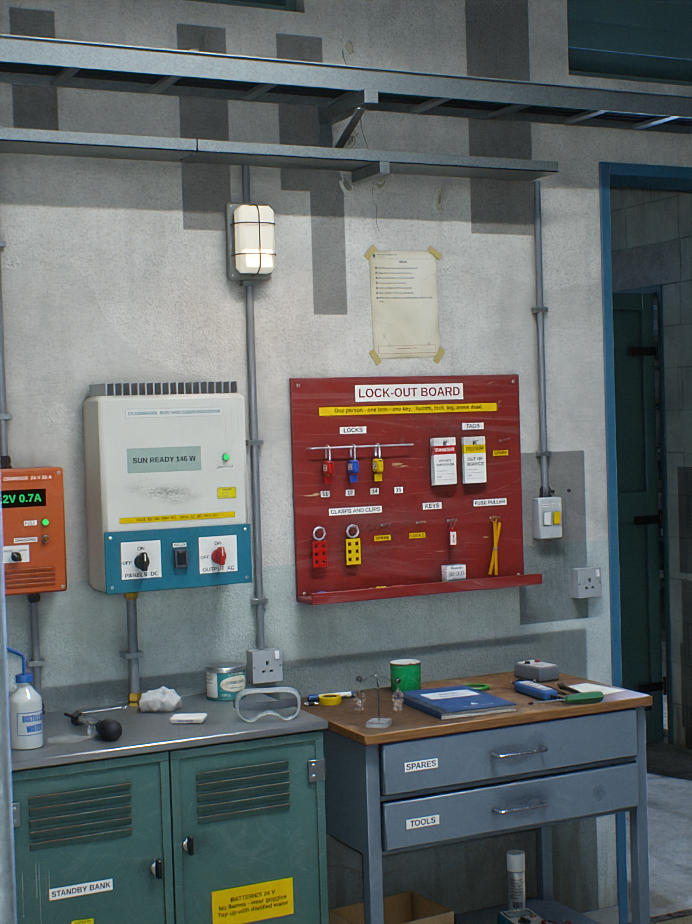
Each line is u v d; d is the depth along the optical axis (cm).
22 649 354.0
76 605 359.9
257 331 380.5
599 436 429.2
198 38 372.3
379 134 395.7
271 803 331.8
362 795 342.5
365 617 395.5
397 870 400.8
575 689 380.5
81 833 312.2
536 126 418.2
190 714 341.2
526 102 386.9
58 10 356.2
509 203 414.4
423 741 344.9
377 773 341.4
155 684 369.2
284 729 331.7
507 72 413.6
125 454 348.4
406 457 399.0
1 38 325.1
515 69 414.8
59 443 357.5
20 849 306.4
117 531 347.8
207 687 366.7
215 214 374.9
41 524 344.7
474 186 409.2
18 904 306.3
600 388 429.2
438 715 353.8
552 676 398.9
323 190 388.5
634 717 372.3
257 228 370.9
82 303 359.7
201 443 357.0
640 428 683.1
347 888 394.0
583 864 428.4
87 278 360.2
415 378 399.9
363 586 393.5
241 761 328.4
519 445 415.2
